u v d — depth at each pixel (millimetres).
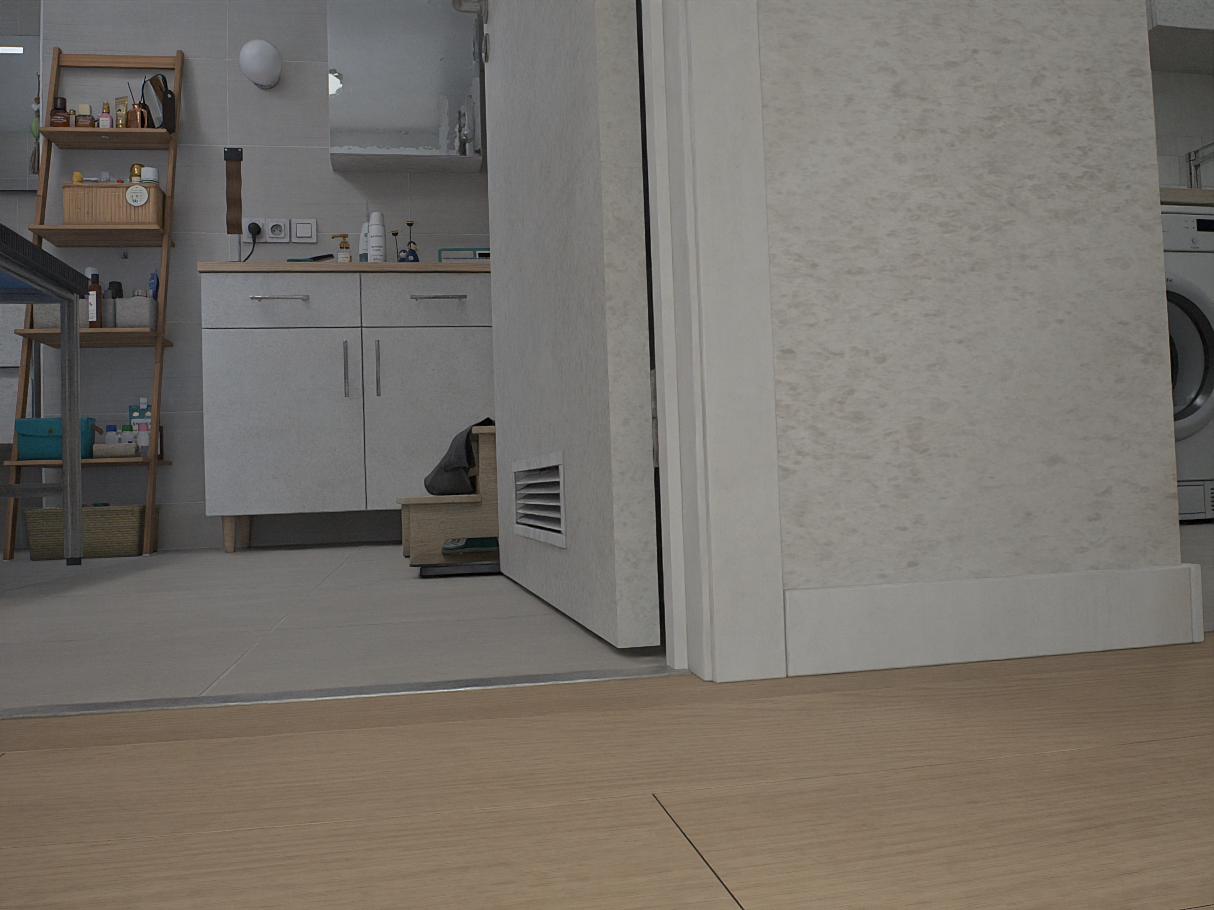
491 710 707
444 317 3005
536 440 1339
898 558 819
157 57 3218
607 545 931
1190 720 598
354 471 2939
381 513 3329
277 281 2919
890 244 828
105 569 2339
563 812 478
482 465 2175
